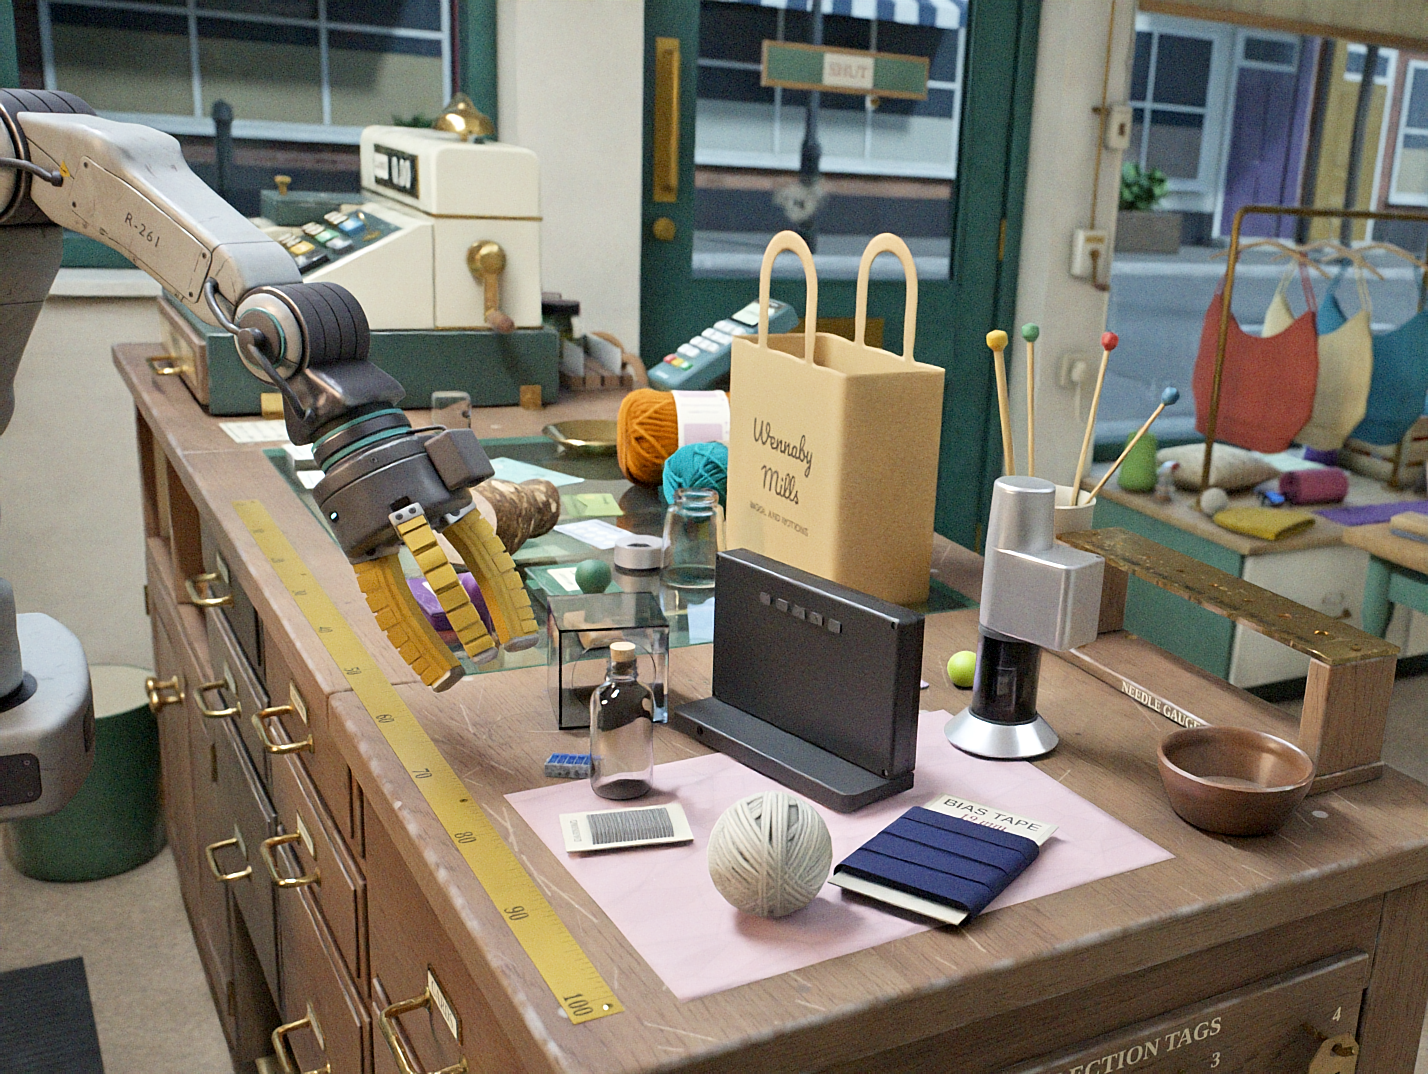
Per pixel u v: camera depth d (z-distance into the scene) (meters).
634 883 0.890
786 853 0.834
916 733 1.020
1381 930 1.064
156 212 1.003
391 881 1.060
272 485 1.621
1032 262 3.846
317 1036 1.375
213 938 2.120
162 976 2.309
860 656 1.012
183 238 0.999
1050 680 1.267
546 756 1.044
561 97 3.015
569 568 1.379
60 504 2.722
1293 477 3.948
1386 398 3.965
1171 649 3.794
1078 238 3.789
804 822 0.849
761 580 1.068
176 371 1.982
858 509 1.360
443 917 0.881
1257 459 4.063
